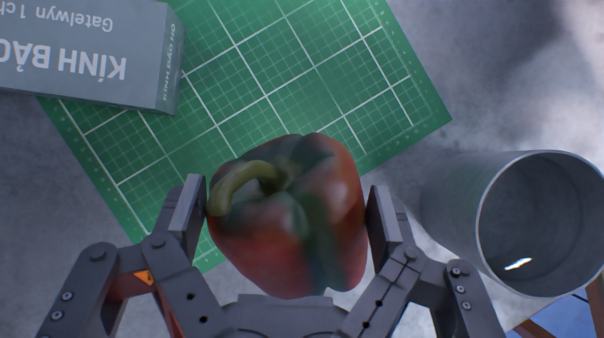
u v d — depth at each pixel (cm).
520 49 36.5
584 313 125.4
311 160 18.1
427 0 35.5
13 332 34.0
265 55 34.4
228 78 34.2
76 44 27.3
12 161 33.3
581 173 27.5
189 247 15.5
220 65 34.1
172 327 12.8
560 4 36.6
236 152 34.6
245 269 17.1
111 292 13.7
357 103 35.2
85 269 12.8
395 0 35.3
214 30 33.9
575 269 27.9
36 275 33.9
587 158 37.6
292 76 34.6
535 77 36.8
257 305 12.5
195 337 10.8
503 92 36.6
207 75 34.0
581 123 37.4
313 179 16.6
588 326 125.8
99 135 33.5
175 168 34.2
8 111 33.1
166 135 34.0
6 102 33.0
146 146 33.9
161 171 34.1
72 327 11.2
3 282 33.7
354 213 17.5
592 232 28.1
